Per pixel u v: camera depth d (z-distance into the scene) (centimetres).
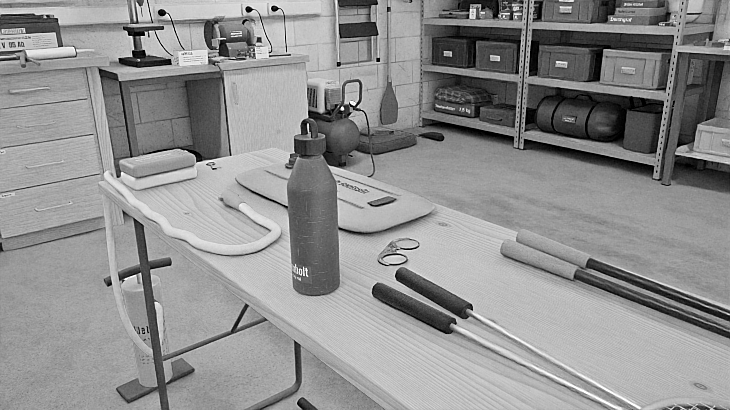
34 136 286.7
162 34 377.8
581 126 424.6
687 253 280.3
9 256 289.1
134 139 326.4
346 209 115.3
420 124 541.9
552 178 392.6
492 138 498.8
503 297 88.0
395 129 527.5
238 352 209.3
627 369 71.1
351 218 112.0
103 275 268.0
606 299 87.1
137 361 187.3
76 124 297.4
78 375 198.1
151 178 138.8
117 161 379.7
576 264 96.4
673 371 70.6
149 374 187.5
